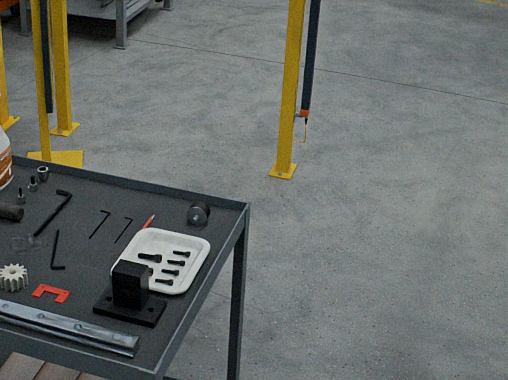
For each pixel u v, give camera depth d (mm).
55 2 3521
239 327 2077
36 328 1511
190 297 1635
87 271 1685
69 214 1861
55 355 1468
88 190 1953
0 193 1919
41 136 3479
